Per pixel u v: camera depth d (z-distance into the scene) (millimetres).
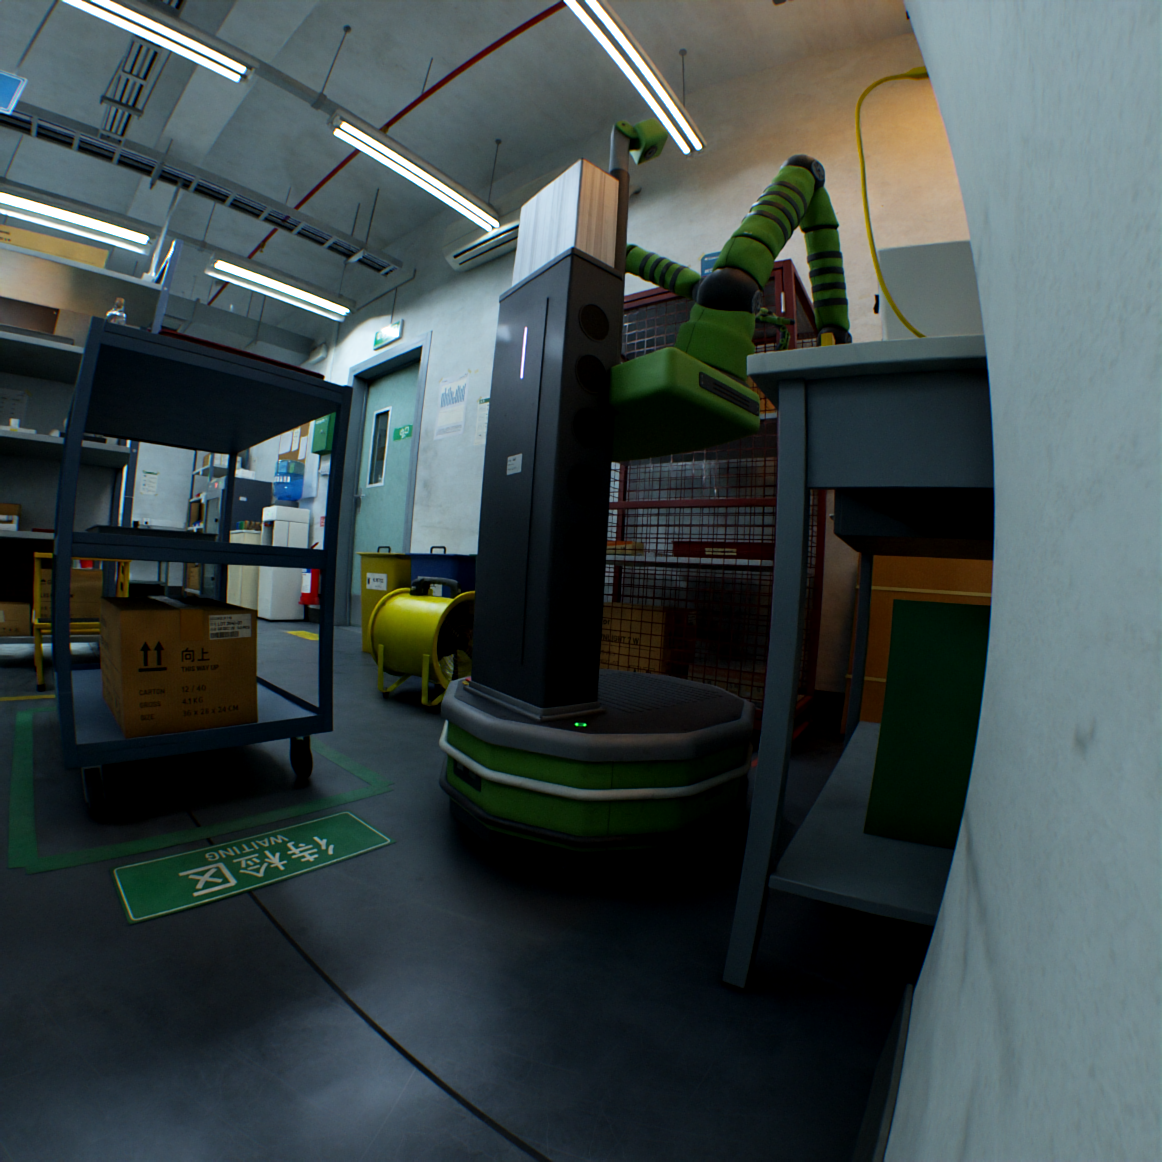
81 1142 199
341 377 4106
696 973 568
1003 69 135
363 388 4067
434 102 2337
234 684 942
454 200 2533
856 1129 316
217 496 4445
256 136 2392
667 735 773
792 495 524
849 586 1876
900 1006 372
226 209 3067
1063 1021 84
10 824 580
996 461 345
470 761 832
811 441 519
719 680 1756
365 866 760
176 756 1052
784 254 1998
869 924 648
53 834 605
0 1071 216
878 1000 488
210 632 898
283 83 1580
